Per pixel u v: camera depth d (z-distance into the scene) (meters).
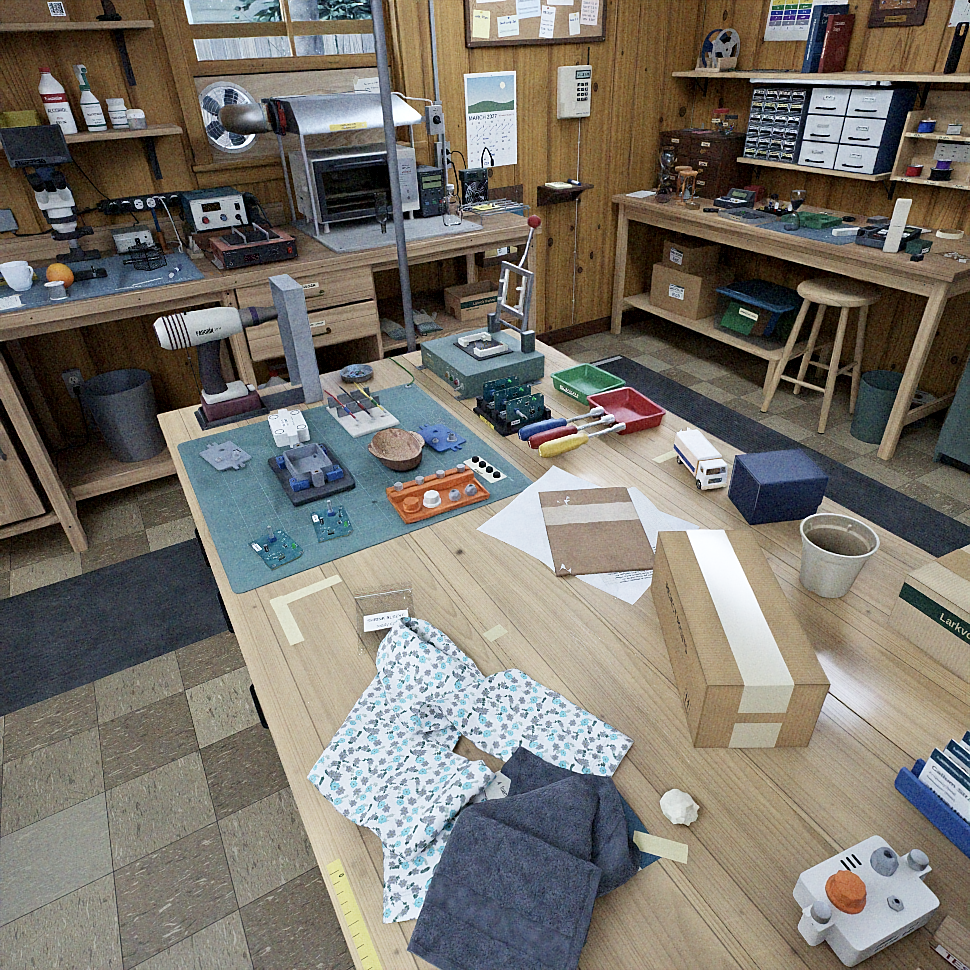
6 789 1.699
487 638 0.855
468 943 0.557
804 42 3.122
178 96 2.557
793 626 0.719
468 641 0.853
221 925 1.416
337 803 0.674
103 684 1.973
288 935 1.395
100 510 2.736
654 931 0.569
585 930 0.546
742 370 3.641
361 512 1.095
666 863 0.616
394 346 2.793
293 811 1.622
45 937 1.409
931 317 2.499
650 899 0.590
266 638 0.870
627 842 0.607
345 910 0.592
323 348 3.336
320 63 2.817
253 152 2.853
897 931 0.534
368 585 0.949
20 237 2.512
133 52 2.443
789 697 0.664
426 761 0.702
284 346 1.465
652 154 3.780
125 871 1.517
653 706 0.760
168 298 2.229
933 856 0.612
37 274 2.392
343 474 1.176
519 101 3.252
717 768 0.693
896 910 0.543
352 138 3.024
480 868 0.591
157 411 2.747
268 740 1.792
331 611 0.908
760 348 3.355
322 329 2.555
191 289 2.251
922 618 0.801
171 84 2.545
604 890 0.585
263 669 0.827
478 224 2.814
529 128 3.342
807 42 2.925
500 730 0.735
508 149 3.332
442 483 1.128
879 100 2.766
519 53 3.144
